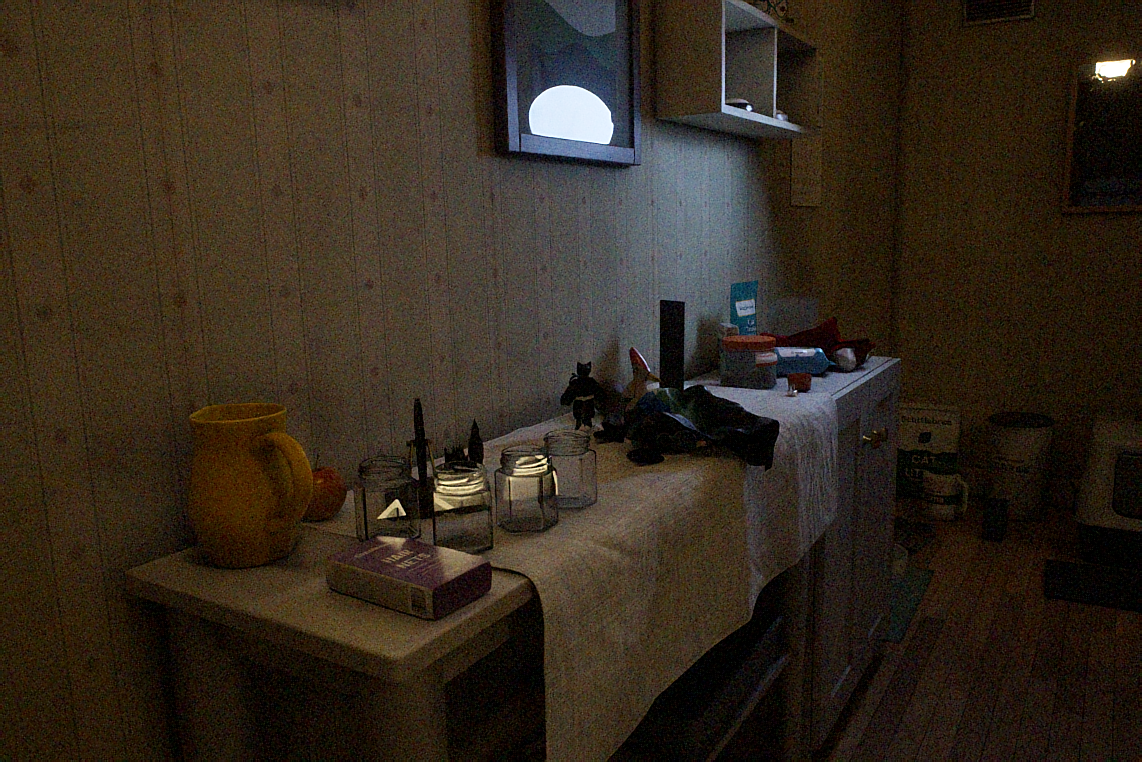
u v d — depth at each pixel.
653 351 1.761
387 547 0.776
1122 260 3.125
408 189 1.129
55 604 0.783
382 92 1.078
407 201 1.129
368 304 1.083
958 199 3.378
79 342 0.784
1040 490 3.194
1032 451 3.152
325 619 0.701
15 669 0.757
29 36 0.731
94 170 0.785
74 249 0.775
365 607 0.722
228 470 0.790
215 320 0.901
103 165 0.791
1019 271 3.306
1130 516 3.096
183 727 0.849
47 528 0.772
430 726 0.708
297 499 0.768
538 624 1.468
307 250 0.996
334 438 1.051
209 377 0.900
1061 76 3.134
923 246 3.473
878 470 2.015
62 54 0.754
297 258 0.985
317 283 1.012
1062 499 3.341
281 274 0.968
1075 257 3.201
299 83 0.970
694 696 1.448
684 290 1.866
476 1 1.217
